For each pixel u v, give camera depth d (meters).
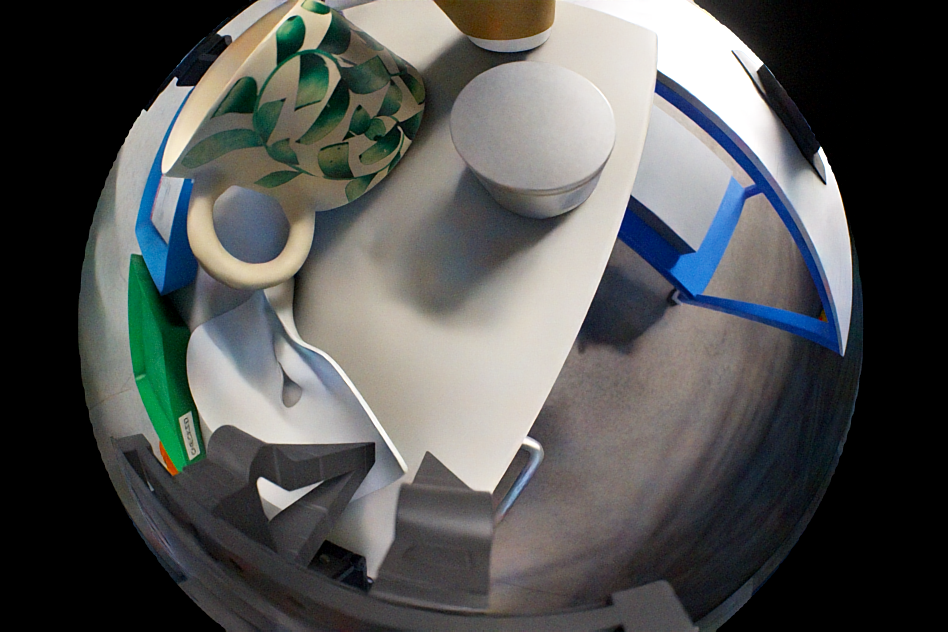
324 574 0.136
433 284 0.134
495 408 0.135
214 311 0.182
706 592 0.919
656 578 1.034
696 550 0.954
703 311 0.874
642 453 0.996
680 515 0.973
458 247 0.129
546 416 1.070
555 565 1.163
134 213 0.209
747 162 0.143
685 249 0.635
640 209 0.650
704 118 0.148
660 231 0.673
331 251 0.144
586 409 1.031
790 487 0.706
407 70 0.097
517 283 0.125
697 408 0.918
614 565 1.087
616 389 0.995
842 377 0.470
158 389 0.276
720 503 0.906
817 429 0.626
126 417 0.252
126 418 0.251
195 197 0.058
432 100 0.121
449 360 0.137
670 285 0.898
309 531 0.075
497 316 0.129
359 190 0.119
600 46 0.094
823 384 0.622
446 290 0.133
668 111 0.771
